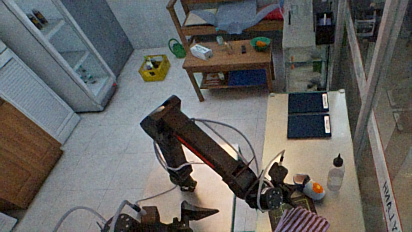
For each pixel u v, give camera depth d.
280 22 2.843
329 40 1.261
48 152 2.381
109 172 2.396
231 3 3.072
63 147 2.617
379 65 0.763
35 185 2.309
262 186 0.611
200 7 3.149
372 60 0.786
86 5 2.791
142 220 0.441
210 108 2.798
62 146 2.626
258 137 2.516
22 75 2.268
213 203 0.882
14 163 2.103
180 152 0.705
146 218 0.445
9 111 2.070
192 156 1.005
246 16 2.951
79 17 2.700
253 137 2.520
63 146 2.625
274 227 0.797
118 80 3.202
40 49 2.244
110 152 2.536
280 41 3.453
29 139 2.224
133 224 0.468
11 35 2.141
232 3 3.071
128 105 2.919
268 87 2.701
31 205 2.249
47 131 2.470
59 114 2.603
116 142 2.607
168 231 0.512
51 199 2.270
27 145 2.207
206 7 3.148
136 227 0.475
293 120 1.043
